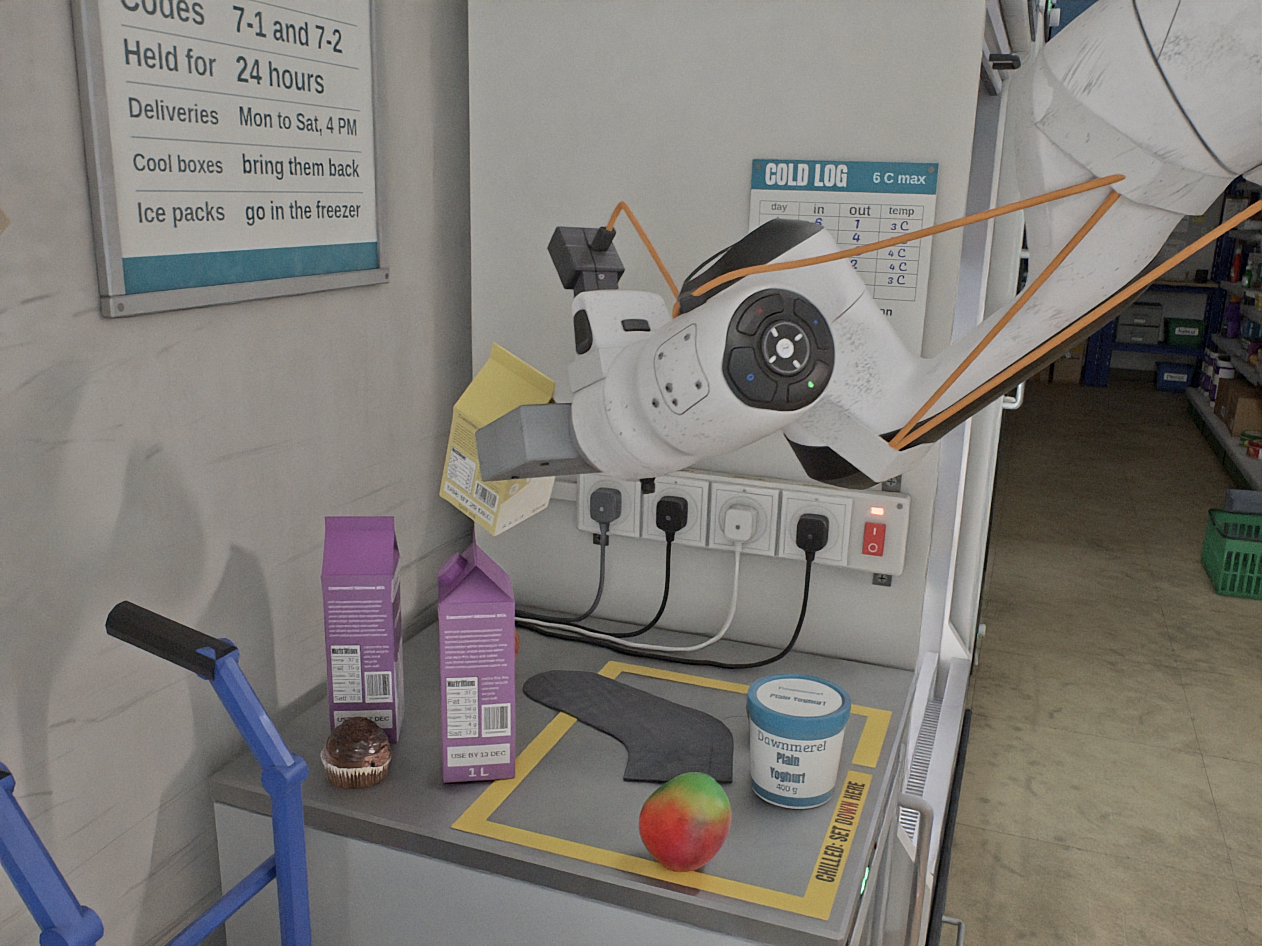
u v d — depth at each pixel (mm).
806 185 1232
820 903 882
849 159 1217
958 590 2128
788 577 1367
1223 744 2952
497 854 943
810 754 995
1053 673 3370
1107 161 512
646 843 911
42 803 926
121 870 1023
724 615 1411
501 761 1046
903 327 1233
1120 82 497
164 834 1072
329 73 1157
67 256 883
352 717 1102
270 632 1193
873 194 1209
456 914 983
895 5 1161
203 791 1120
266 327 1125
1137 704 3176
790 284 613
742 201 1270
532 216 1366
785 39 1208
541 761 1090
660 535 1371
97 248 905
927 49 1160
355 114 1209
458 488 920
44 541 896
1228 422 6300
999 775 2764
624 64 1278
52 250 869
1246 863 2417
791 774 1003
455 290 1482
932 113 1175
